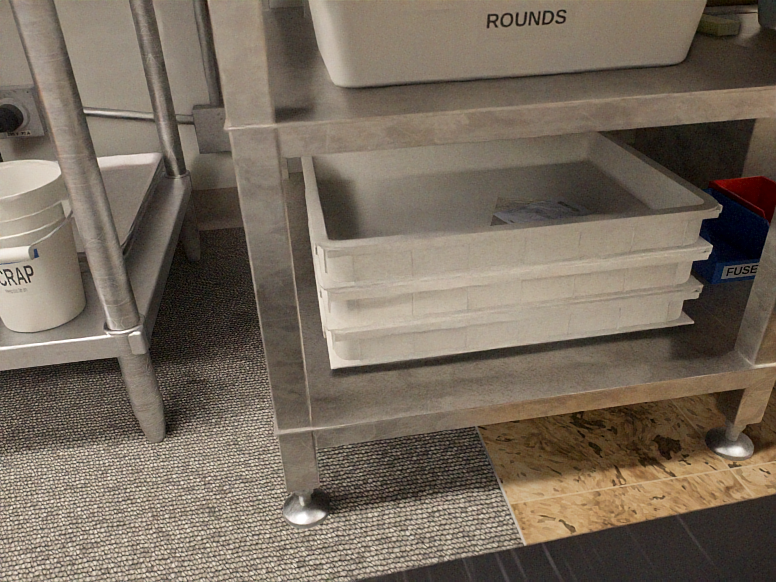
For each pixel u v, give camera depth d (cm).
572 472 85.6
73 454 91.7
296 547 76.8
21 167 83.8
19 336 82.3
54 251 79.6
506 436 91.9
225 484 85.8
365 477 86.1
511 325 82.2
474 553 75.3
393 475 86.2
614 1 63.7
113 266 78.0
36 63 65.5
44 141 142.1
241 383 104.5
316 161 101.1
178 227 115.2
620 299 81.4
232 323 120.2
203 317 122.4
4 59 132.9
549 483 84.1
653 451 88.4
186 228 137.5
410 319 78.4
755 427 91.8
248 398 101.1
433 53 63.8
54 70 66.1
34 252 77.5
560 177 102.2
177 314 123.6
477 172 105.5
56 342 81.0
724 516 50.3
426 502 82.0
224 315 122.8
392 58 63.4
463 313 79.2
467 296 78.6
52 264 79.9
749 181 113.8
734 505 51.2
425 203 94.9
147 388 87.5
